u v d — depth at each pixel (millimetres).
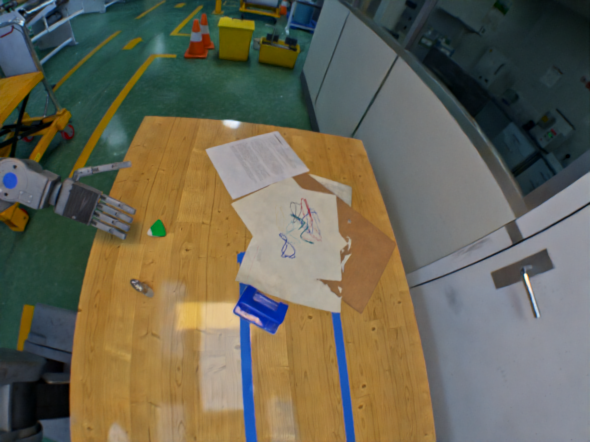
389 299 577
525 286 361
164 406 328
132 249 469
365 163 843
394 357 495
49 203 314
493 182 504
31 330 492
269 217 607
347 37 1352
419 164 791
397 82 893
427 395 454
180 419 324
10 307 696
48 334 516
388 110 970
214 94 1987
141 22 2698
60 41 1891
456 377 534
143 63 2042
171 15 3045
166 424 310
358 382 446
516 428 302
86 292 387
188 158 644
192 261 499
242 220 583
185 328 421
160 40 2418
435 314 670
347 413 403
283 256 561
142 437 280
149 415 309
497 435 340
